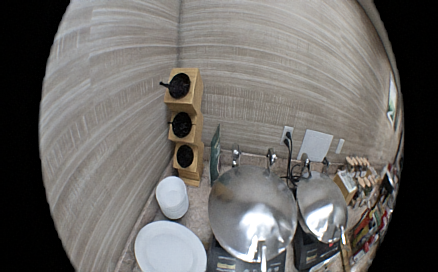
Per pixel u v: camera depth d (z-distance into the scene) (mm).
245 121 714
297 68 531
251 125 717
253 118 698
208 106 718
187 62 631
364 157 574
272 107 650
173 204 479
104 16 121
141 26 291
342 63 413
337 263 181
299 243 340
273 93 618
